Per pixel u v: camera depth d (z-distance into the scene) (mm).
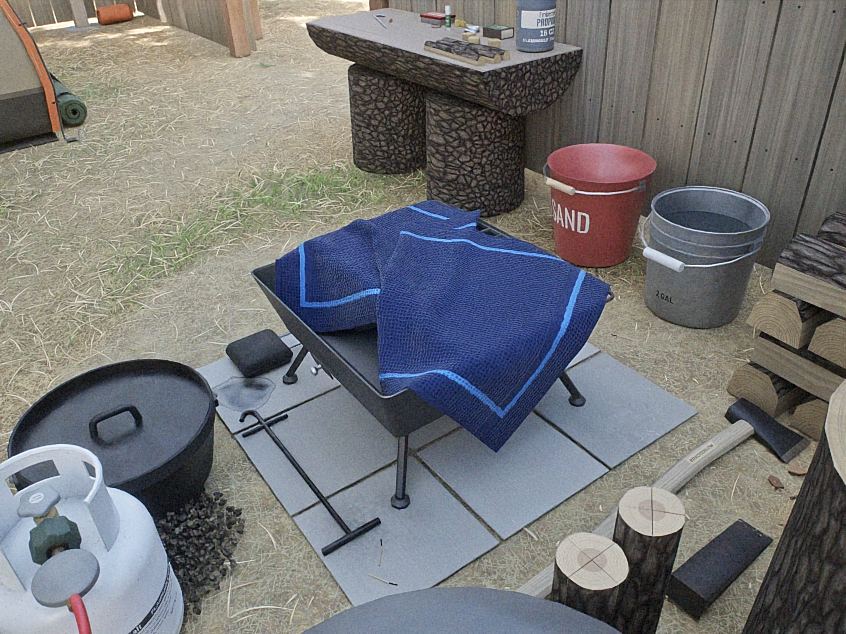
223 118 2921
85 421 1100
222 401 1337
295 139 2647
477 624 635
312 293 1297
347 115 2872
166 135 2765
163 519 1036
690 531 1041
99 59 4040
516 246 1267
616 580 679
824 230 1185
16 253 1933
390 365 1060
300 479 1157
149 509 1022
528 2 1680
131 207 2155
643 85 1730
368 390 982
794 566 623
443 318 1075
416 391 950
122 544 777
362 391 1031
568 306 1089
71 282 1760
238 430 1267
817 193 1458
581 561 700
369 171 2311
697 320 1465
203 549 1026
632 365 1383
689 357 1397
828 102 1375
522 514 1074
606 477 1142
